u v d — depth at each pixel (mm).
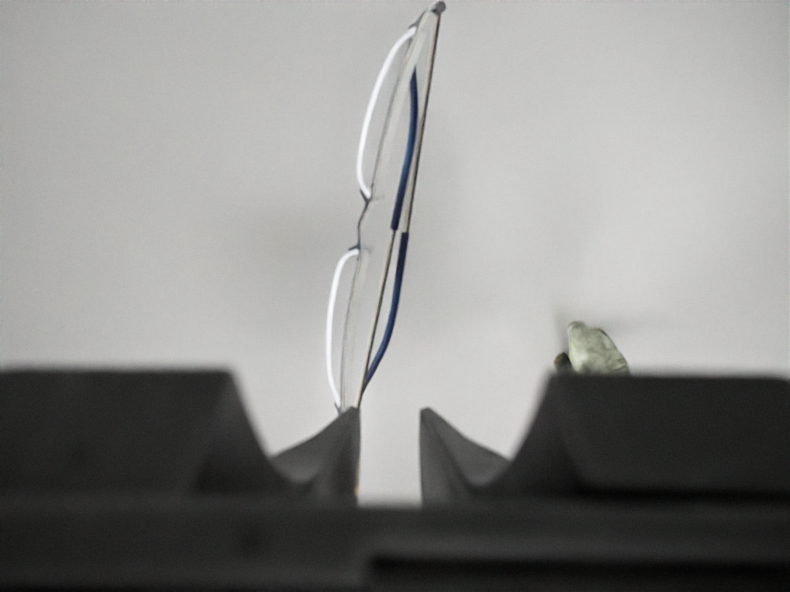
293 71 223
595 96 235
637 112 237
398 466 253
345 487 122
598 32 231
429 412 147
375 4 222
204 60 220
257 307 237
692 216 246
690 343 255
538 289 246
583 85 234
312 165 229
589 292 248
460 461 101
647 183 242
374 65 226
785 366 261
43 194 223
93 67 217
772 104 242
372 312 241
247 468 53
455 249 240
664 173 242
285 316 238
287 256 234
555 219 241
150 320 234
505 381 251
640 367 255
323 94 226
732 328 256
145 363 236
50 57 215
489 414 253
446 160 234
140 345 235
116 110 220
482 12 226
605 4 229
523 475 56
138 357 236
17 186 221
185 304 234
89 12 214
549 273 245
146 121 222
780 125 243
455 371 248
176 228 229
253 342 239
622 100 236
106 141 222
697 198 245
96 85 218
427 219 237
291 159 228
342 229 234
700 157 242
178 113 222
